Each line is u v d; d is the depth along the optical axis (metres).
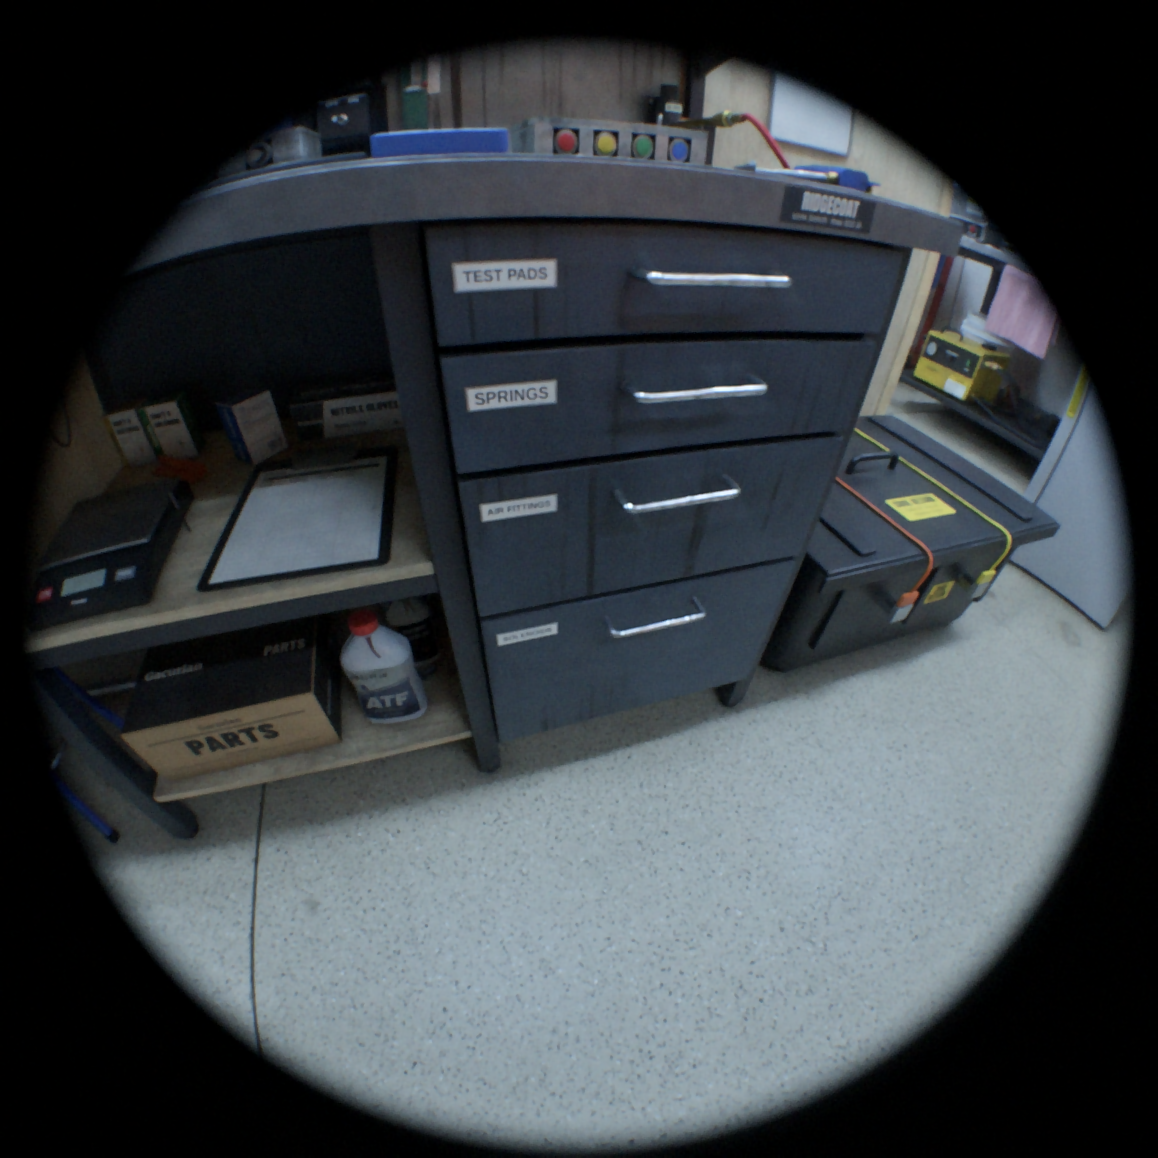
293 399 0.783
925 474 1.097
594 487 0.532
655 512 0.583
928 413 2.459
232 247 0.679
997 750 0.957
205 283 0.691
